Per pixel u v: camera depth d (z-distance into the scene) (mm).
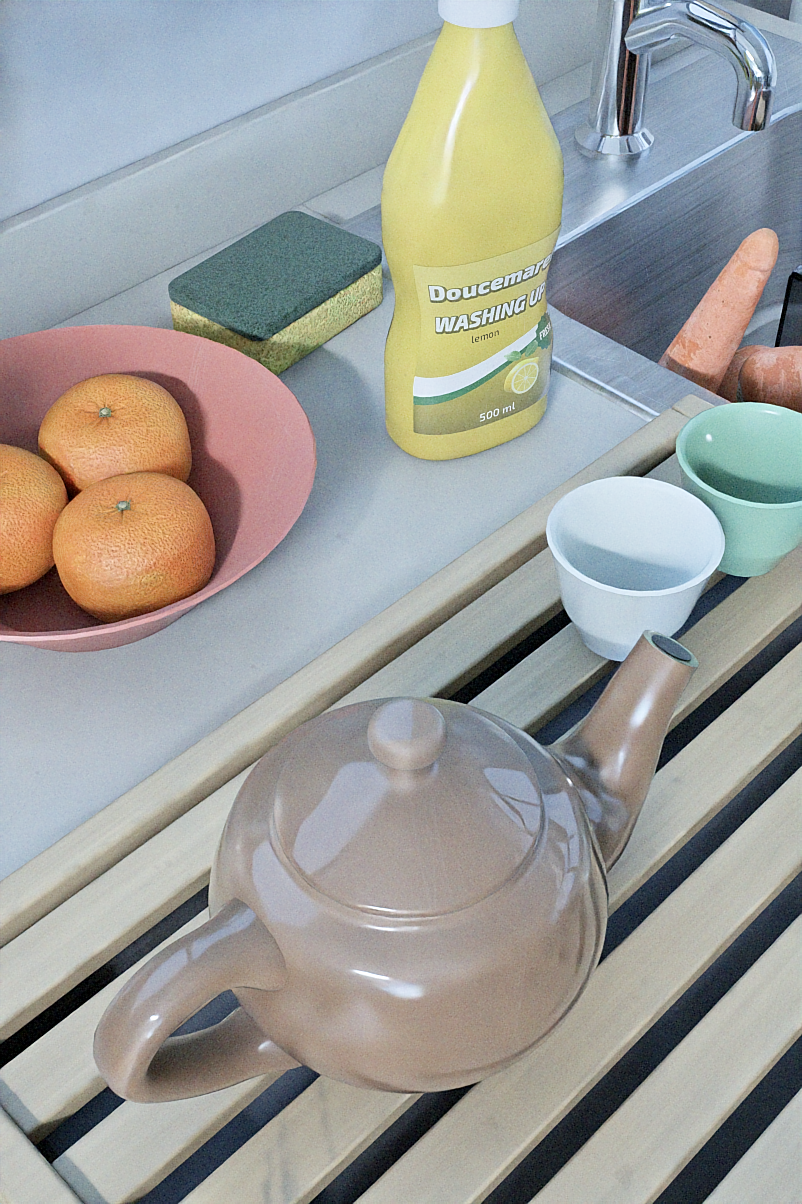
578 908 365
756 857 457
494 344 629
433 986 346
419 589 535
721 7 772
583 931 369
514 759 374
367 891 347
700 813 469
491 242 589
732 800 523
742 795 524
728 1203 380
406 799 354
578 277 820
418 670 513
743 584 543
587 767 418
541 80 929
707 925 439
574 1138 434
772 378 811
